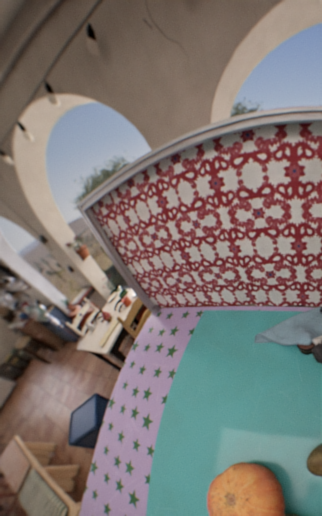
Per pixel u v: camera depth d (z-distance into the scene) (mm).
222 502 214
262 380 472
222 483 245
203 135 163
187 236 392
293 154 247
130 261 415
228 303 635
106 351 665
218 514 191
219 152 221
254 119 161
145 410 378
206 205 327
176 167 218
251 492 230
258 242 426
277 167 269
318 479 331
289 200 335
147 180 217
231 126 162
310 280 542
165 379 449
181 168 224
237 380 468
